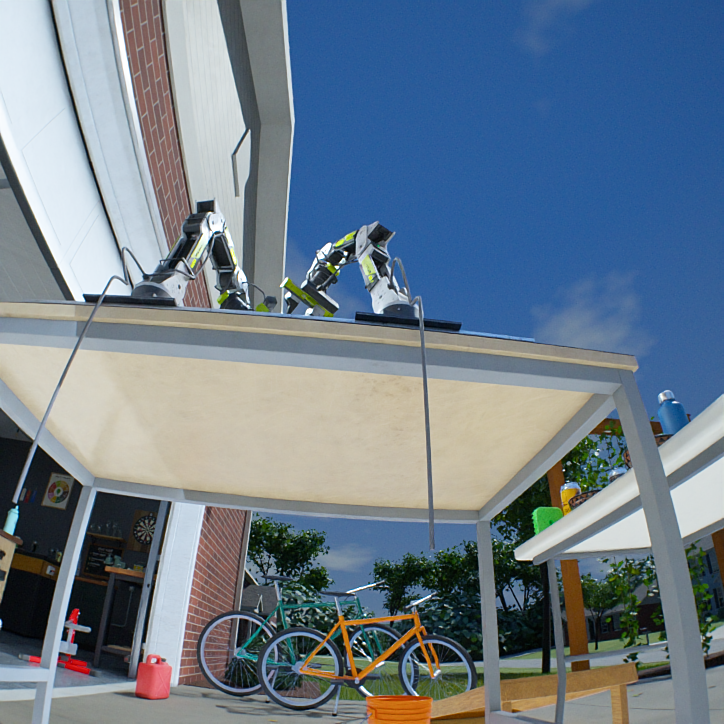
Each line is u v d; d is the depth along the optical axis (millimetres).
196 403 919
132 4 1385
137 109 1717
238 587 5320
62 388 889
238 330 717
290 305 1283
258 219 4839
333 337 727
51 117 1449
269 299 1296
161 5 1625
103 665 3223
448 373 737
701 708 435
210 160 2917
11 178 1308
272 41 3164
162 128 2030
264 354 708
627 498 860
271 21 2941
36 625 4070
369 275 996
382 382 832
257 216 4822
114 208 2029
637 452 684
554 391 840
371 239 1188
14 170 1292
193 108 2390
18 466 5649
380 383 835
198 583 3569
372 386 844
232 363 795
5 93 1118
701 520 1059
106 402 933
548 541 1162
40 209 1516
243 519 5749
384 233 1133
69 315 688
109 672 2833
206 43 2324
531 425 957
